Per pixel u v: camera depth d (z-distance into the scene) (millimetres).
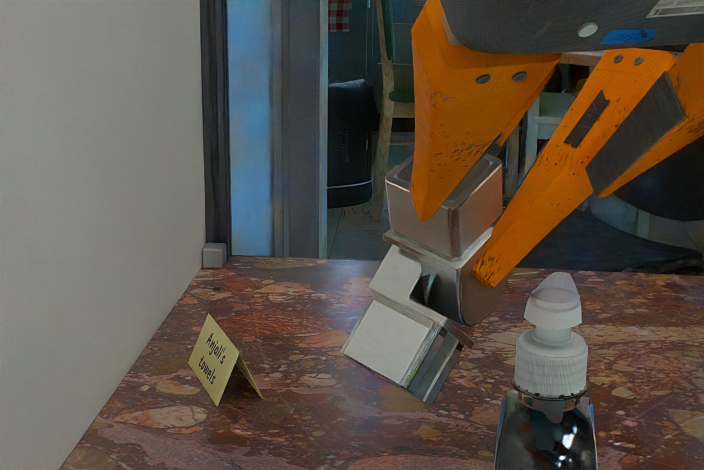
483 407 781
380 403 784
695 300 978
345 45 5463
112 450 718
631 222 4260
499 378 825
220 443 728
